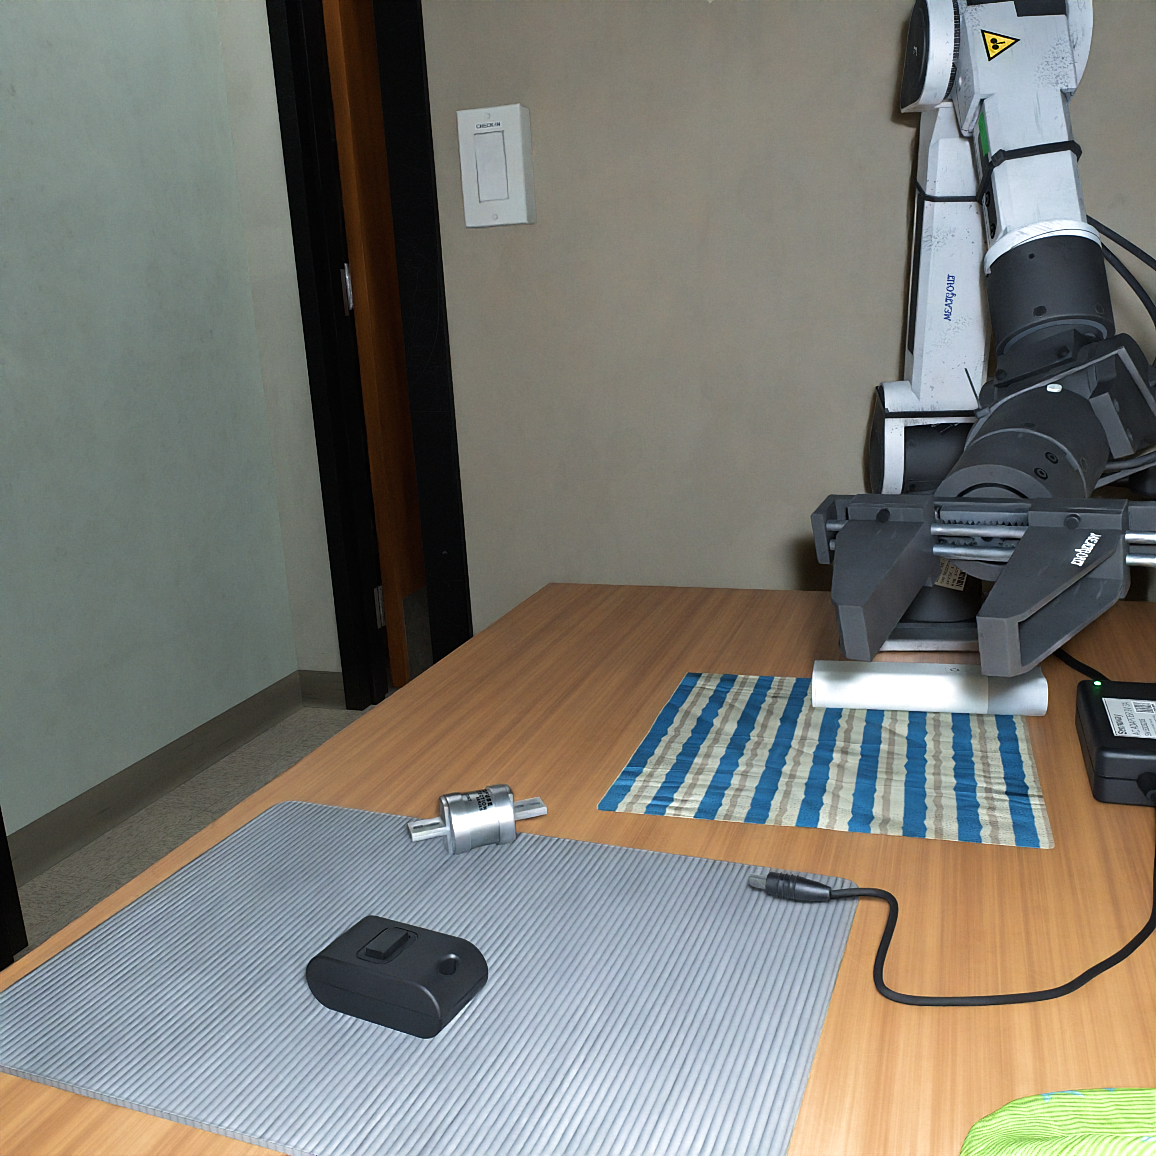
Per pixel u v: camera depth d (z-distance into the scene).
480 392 1.214
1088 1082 0.359
